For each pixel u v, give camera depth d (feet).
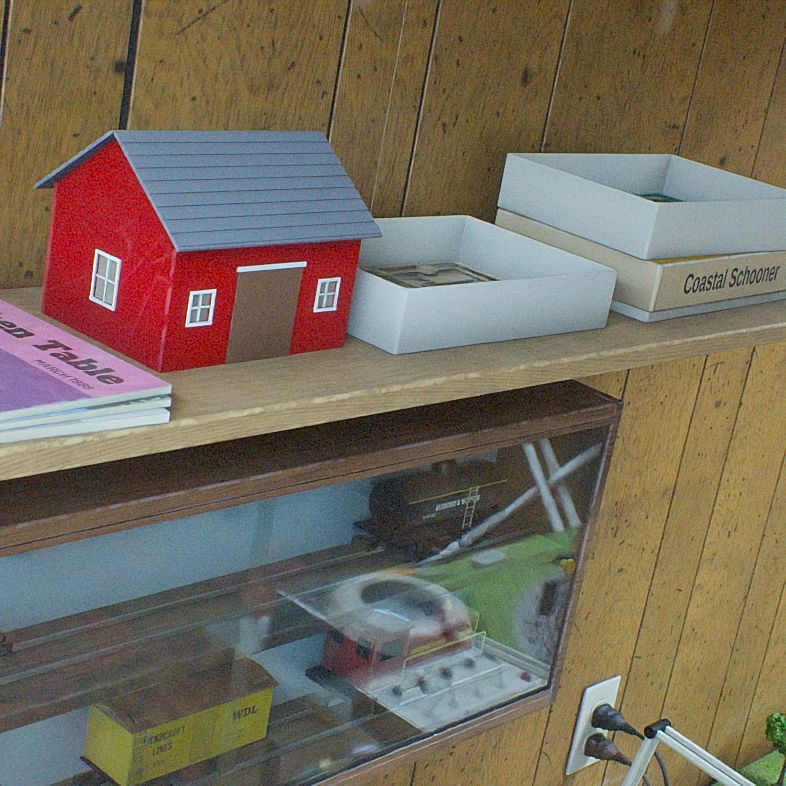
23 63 3.402
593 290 4.047
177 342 3.189
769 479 6.714
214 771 4.301
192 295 3.171
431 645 4.813
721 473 6.393
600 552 5.889
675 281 4.282
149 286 3.171
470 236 4.418
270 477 3.761
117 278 3.228
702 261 4.361
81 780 4.051
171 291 3.130
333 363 3.446
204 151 3.273
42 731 4.058
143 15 3.585
